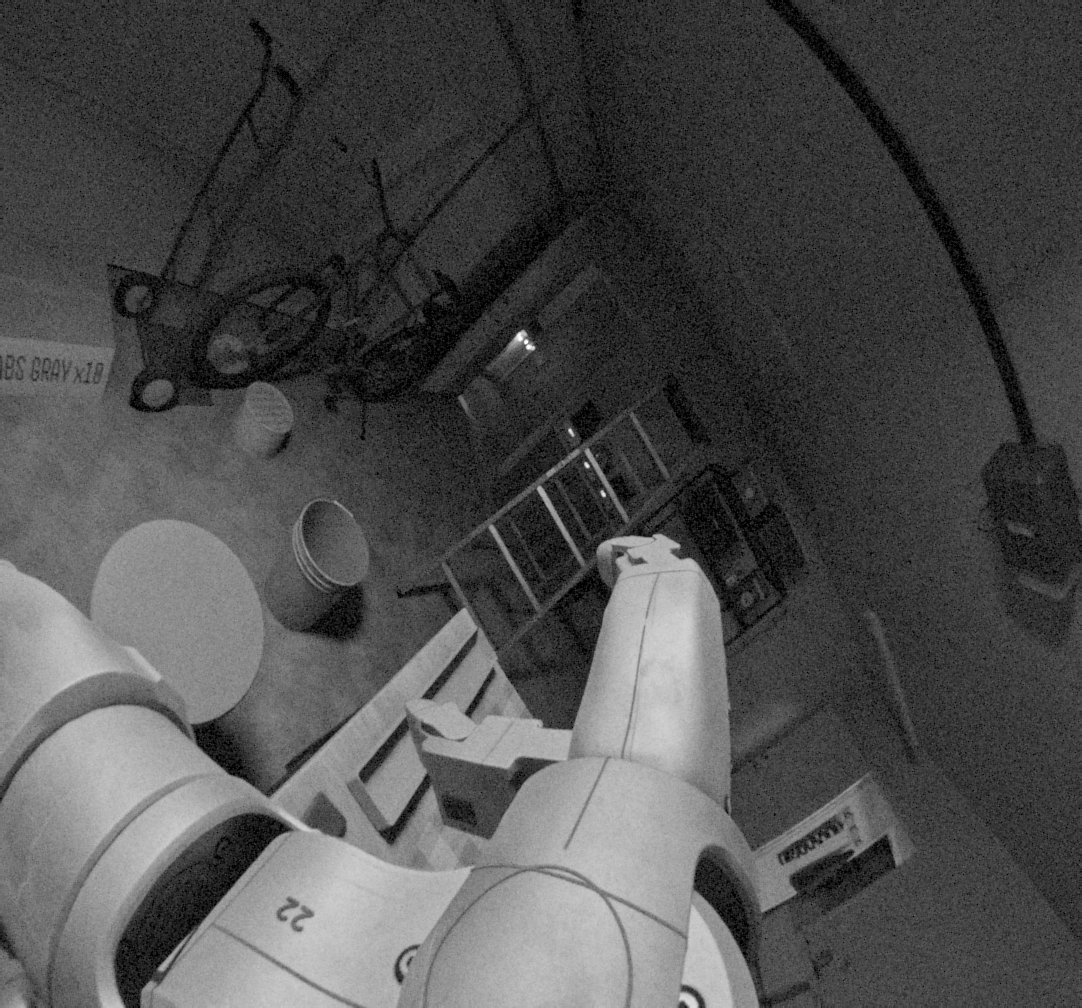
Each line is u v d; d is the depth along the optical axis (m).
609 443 3.969
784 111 1.084
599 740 0.077
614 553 0.198
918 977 1.126
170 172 1.008
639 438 1.991
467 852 0.458
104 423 0.864
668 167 2.252
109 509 0.800
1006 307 0.614
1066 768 0.657
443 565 1.900
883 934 1.540
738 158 1.543
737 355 3.113
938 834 1.713
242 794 0.056
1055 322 0.466
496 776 0.097
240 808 0.053
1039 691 0.827
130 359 1.033
